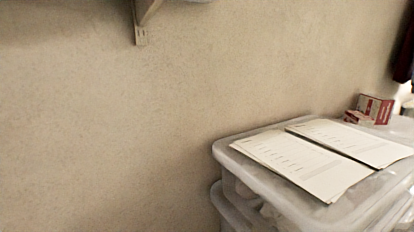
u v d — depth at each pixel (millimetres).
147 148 544
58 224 477
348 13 868
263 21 633
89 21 399
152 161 563
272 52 692
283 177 475
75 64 407
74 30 391
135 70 471
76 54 403
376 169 509
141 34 445
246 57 637
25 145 401
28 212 436
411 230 1079
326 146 618
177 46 508
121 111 480
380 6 998
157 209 619
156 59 490
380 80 1260
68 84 410
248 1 583
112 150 495
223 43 578
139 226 601
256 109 730
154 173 577
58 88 403
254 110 725
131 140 514
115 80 454
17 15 344
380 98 995
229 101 651
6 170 396
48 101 400
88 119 448
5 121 375
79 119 438
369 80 1173
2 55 348
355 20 913
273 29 664
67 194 468
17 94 373
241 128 716
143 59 474
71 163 454
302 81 830
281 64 733
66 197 469
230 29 577
